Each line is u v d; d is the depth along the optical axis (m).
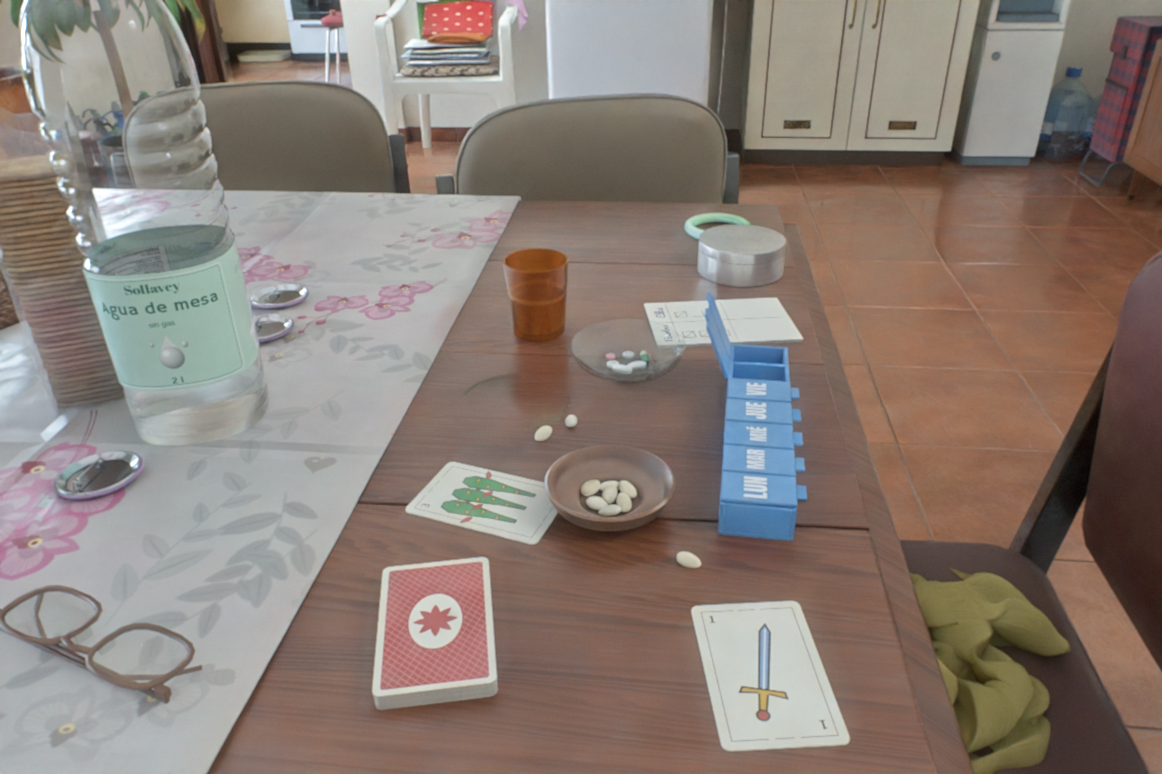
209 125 1.375
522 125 1.218
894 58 3.665
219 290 0.600
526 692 0.439
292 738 0.418
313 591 0.506
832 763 0.401
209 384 0.619
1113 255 2.956
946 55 3.638
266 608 0.491
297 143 1.420
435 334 0.793
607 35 3.481
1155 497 0.737
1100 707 0.784
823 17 3.615
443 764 0.404
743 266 0.868
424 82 3.694
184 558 0.530
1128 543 0.790
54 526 0.561
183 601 0.498
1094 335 2.438
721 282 0.884
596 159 1.259
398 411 0.677
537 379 0.721
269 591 0.503
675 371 0.729
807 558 0.523
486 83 3.687
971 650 0.767
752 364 0.688
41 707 0.434
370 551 0.536
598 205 1.115
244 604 0.494
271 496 0.583
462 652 0.450
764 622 0.477
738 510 0.532
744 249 0.873
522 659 0.458
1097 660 1.422
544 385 0.712
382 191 1.512
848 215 3.359
